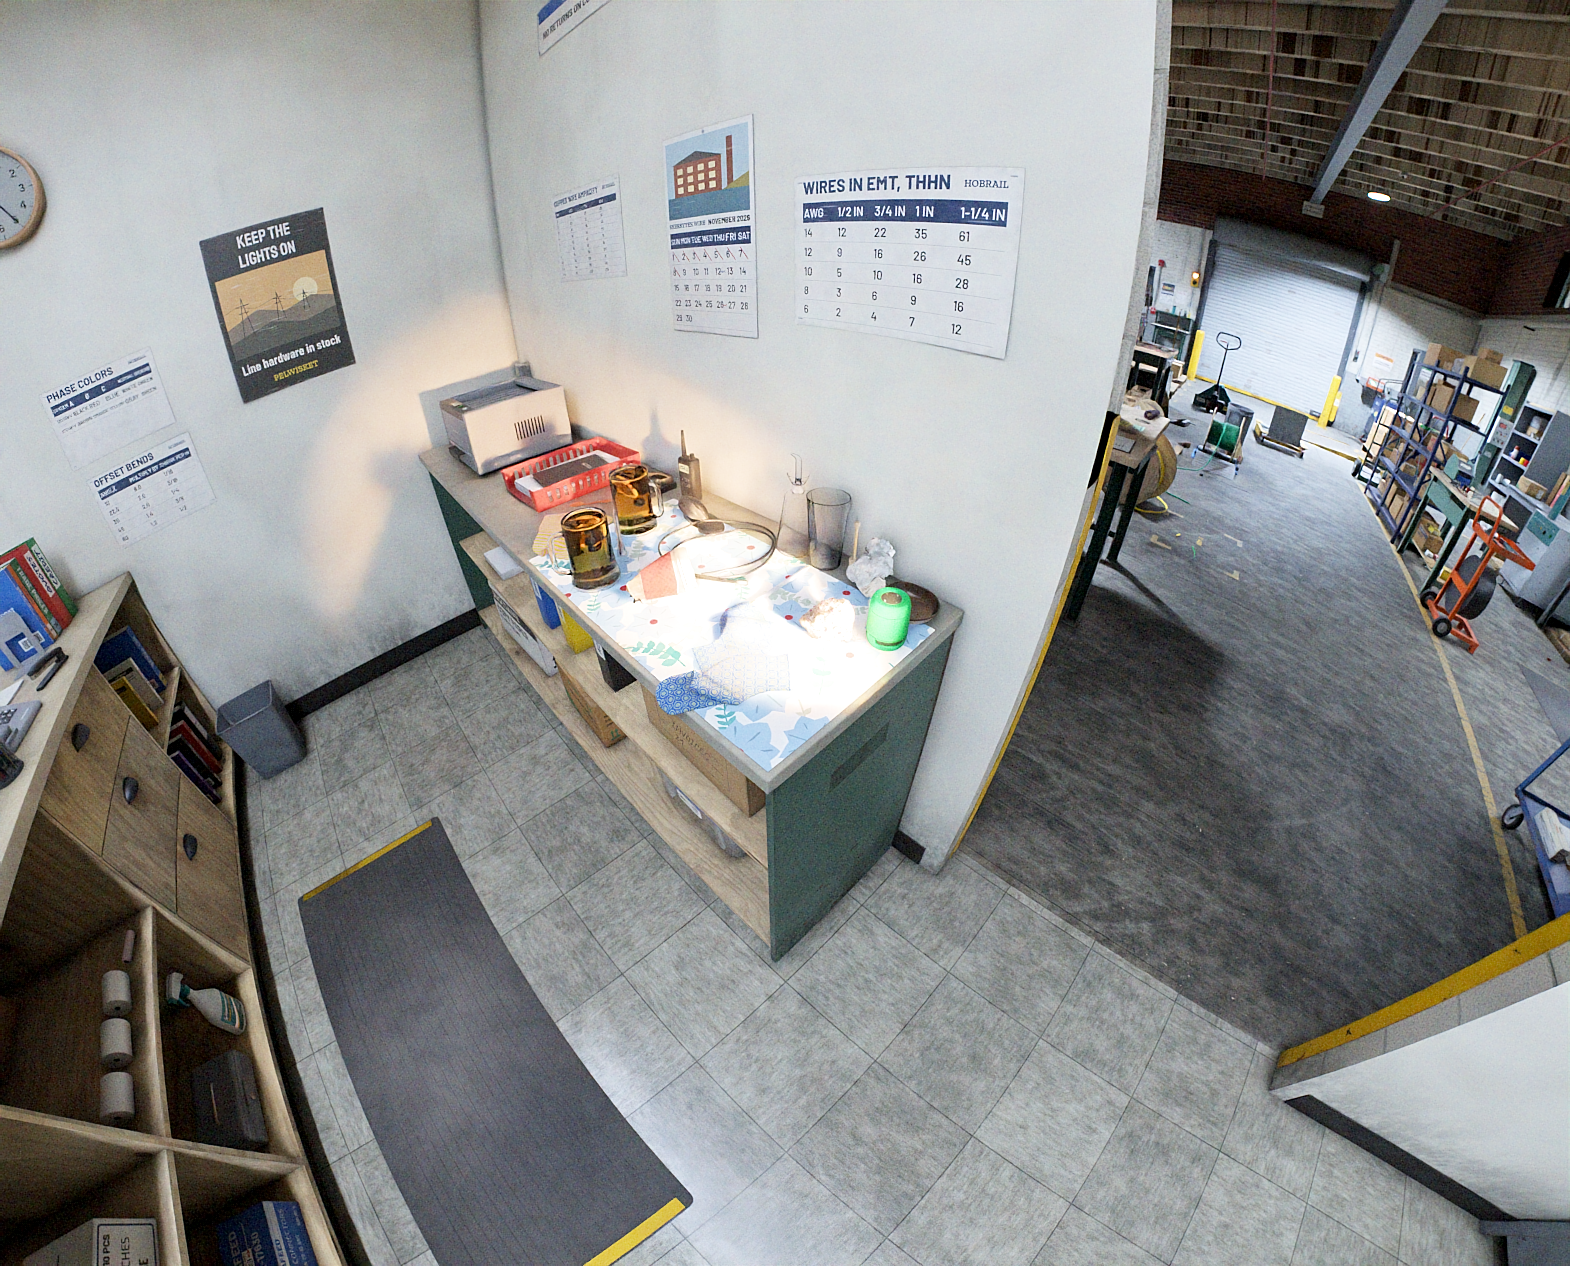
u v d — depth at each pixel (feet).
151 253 2.806
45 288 2.104
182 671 4.584
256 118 2.900
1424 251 13.875
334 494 5.563
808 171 2.524
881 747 3.233
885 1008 3.661
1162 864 4.385
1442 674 5.828
